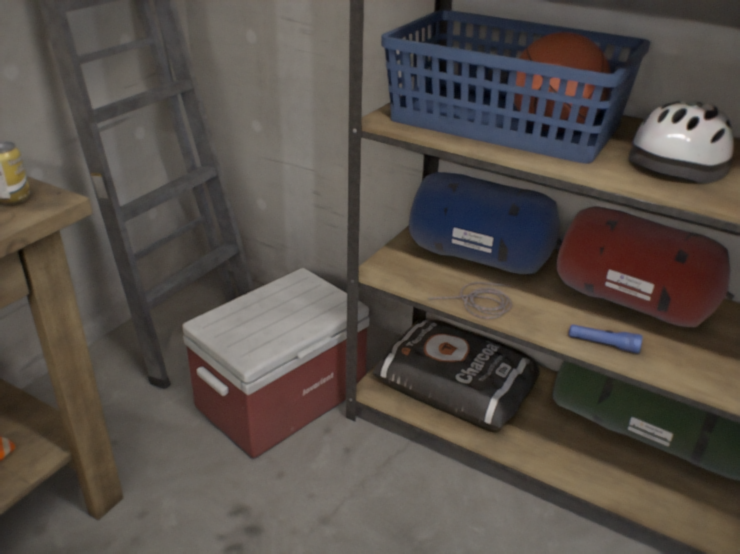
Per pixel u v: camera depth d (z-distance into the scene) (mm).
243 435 2041
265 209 2653
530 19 1835
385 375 2166
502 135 1600
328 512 1917
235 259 2538
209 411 2156
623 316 1808
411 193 2278
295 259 2692
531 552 1830
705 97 1706
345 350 2163
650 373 1621
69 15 2040
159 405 2245
